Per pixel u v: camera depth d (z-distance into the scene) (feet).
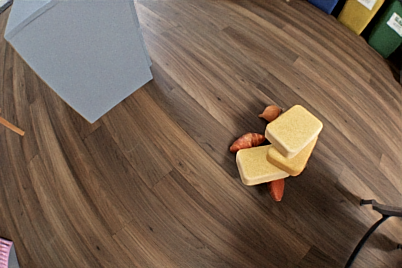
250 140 2.182
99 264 1.319
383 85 3.001
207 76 2.867
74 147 2.128
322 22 3.999
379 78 3.106
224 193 1.971
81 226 1.562
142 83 2.699
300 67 3.073
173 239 1.641
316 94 2.773
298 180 2.044
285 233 1.677
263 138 2.266
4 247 0.861
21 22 0.881
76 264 1.235
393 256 1.084
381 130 2.406
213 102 2.627
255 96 2.706
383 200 1.722
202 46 3.221
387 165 2.038
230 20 3.683
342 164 2.128
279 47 3.316
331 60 3.246
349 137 2.356
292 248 1.556
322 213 1.774
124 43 1.958
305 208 1.835
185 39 3.306
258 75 2.922
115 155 2.139
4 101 2.383
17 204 1.453
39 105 2.426
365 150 2.222
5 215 1.262
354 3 3.422
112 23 1.657
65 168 1.946
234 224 1.767
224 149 2.269
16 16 0.942
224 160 2.192
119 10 1.616
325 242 1.541
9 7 5.081
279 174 1.807
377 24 3.265
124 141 2.252
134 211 1.784
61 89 1.617
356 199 1.816
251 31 3.519
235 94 2.712
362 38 3.880
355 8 3.484
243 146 2.168
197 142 2.306
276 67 3.036
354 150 2.234
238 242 1.643
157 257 1.496
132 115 2.461
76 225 1.554
